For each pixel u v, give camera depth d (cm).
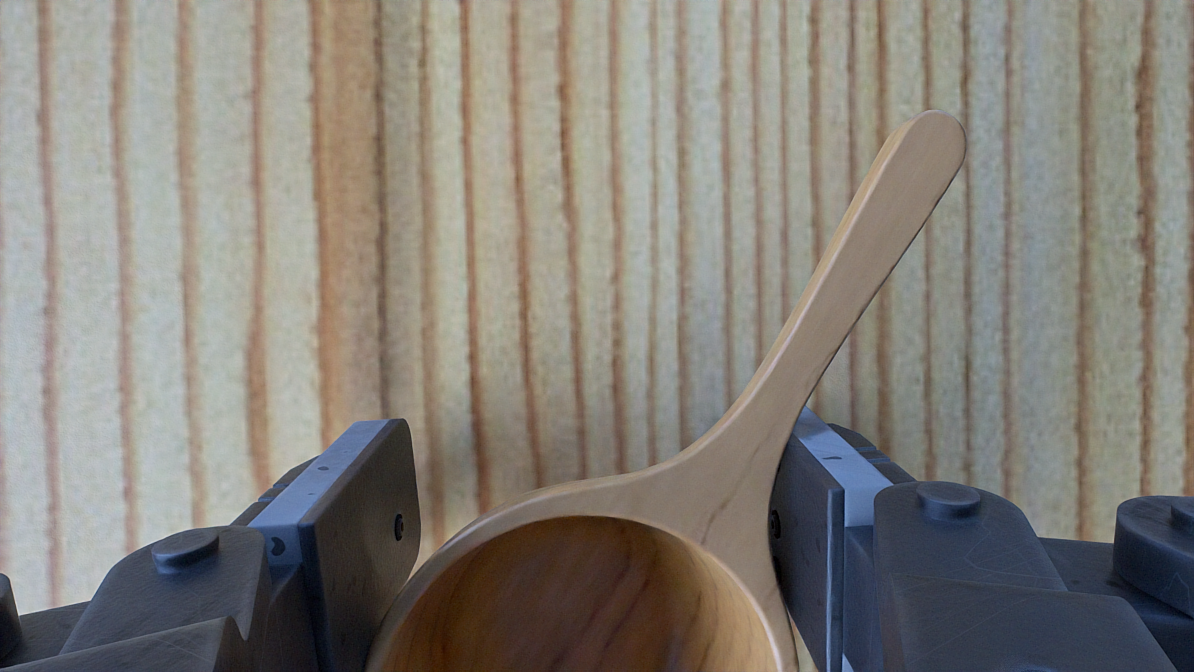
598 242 11.1
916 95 11.4
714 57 11.2
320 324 10.8
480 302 11.0
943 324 11.5
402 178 10.8
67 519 10.5
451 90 10.9
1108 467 11.8
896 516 5.9
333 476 7.8
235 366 10.7
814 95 11.3
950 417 11.6
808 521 7.5
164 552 5.7
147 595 5.3
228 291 10.7
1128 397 11.8
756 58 11.2
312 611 6.8
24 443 10.5
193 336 10.6
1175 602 5.2
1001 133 11.6
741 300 11.3
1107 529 11.8
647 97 11.1
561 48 11.0
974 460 11.6
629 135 11.1
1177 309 11.8
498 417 11.0
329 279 10.8
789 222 11.3
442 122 10.9
